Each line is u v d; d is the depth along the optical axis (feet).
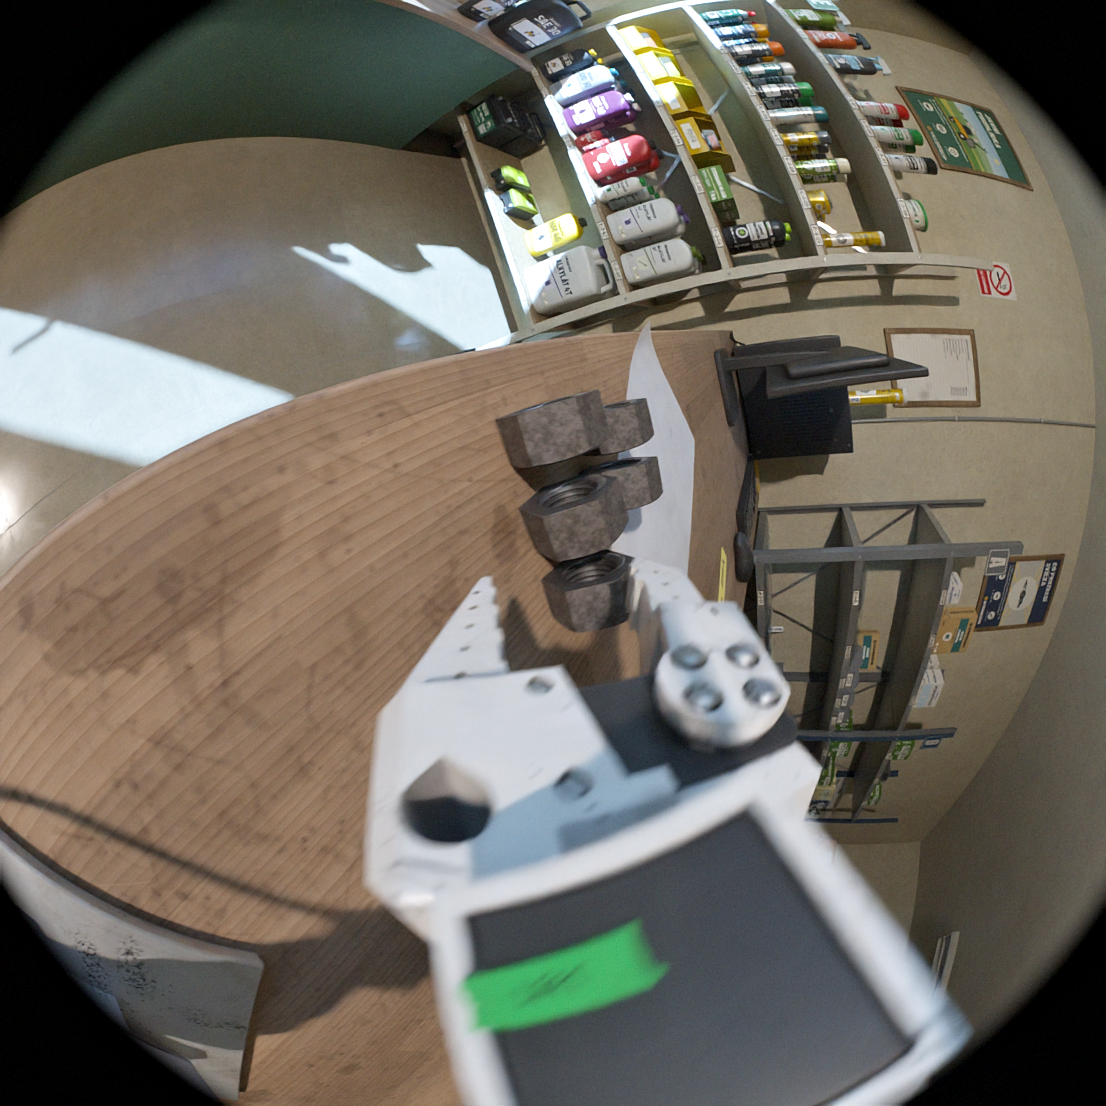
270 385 2.618
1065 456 2.122
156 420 1.786
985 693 4.159
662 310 4.493
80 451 1.229
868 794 4.963
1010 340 2.153
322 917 0.288
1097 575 1.760
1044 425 2.250
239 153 1.561
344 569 0.405
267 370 2.573
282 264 2.468
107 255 0.915
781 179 2.571
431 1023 0.339
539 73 2.281
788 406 3.530
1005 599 3.485
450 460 0.545
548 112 3.331
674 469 1.444
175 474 0.242
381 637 0.442
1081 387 1.500
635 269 3.467
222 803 0.242
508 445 0.623
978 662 4.110
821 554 3.779
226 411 2.305
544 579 0.714
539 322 4.288
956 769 5.003
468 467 0.575
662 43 1.813
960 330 2.573
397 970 0.342
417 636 0.488
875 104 1.089
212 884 0.193
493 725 0.179
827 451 3.532
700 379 2.034
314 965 0.243
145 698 0.201
